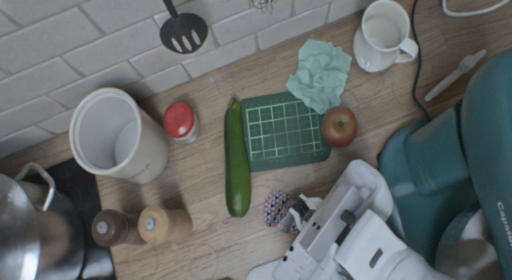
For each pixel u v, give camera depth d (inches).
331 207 17.96
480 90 16.42
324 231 17.49
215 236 28.39
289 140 29.03
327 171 28.55
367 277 16.28
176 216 25.41
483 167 17.10
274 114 29.45
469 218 20.23
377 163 28.37
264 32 27.89
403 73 29.33
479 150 17.13
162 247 28.55
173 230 24.27
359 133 28.83
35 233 23.00
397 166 26.82
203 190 29.02
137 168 25.38
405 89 29.11
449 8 29.90
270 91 29.89
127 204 29.28
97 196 29.32
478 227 24.67
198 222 28.65
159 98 30.49
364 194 20.18
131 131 29.80
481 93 16.36
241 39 27.68
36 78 22.69
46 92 24.44
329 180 28.43
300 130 29.10
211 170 29.22
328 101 28.44
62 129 29.91
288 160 28.79
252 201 28.61
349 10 29.63
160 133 27.95
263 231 28.19
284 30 28.74
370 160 28.44
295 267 19.92
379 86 29.30
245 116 29.60
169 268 28.26
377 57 26.45
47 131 29.41
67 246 26.21
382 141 28.60
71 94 25.76
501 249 17.16
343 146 26.95
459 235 20.18
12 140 28.50
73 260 27.02
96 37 21.37
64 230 26.13
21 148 30.24
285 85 29.88
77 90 25.59
